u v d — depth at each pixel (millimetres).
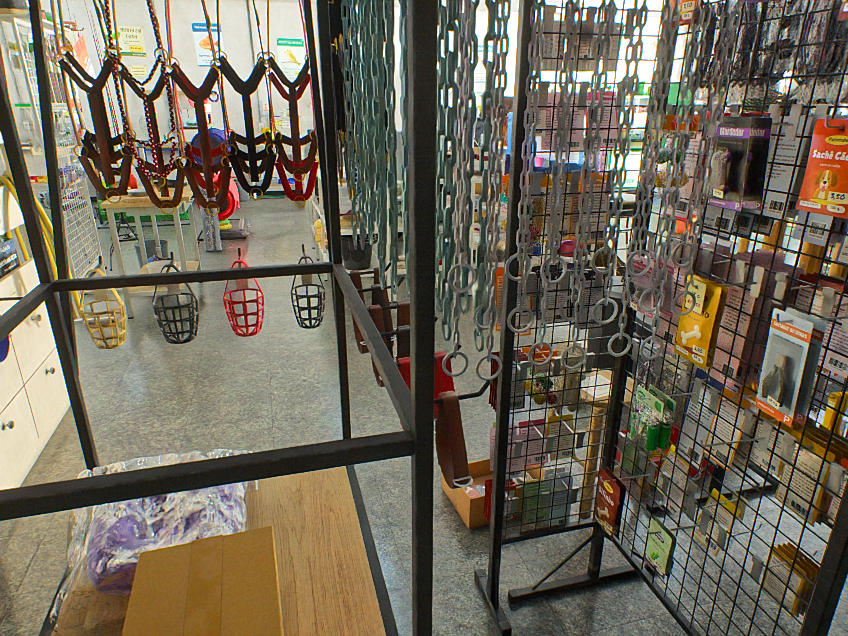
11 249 2563
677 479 1522
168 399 3111
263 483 1271
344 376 1274
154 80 8840
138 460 2585
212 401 3090
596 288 1530
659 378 1607
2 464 2242
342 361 1259
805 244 1675
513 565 2002
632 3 9159
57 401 2829
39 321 2710
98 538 996
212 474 521
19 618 1805
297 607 961
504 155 4583
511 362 1522
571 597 1875
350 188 1094
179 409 3010
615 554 2052
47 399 2714
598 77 528
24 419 2461
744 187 1049
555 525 1806
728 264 1343
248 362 3552
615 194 4312
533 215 1404
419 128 461
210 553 884
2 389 2297
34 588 1914
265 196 9607
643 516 2240
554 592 1880
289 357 3622
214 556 878
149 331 4028
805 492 1160
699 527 1387
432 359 539
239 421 2897
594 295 1570
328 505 1202
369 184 920
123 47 8593
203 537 998
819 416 2958
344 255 4514
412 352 541
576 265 592
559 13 10086
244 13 8844
